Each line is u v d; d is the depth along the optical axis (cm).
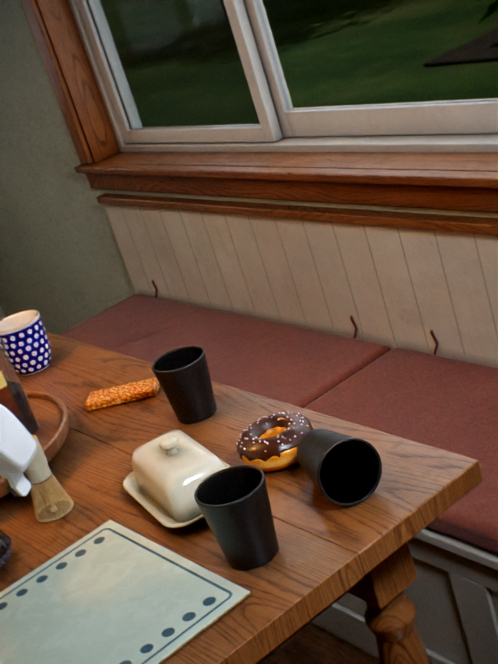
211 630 110.3
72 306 369.2
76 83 301.3
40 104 317.9
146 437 155.9
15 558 135.3
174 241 288.8
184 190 274.6
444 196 202.8
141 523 134.0
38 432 158.8
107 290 341.3
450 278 210.7
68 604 121.4
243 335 263.4
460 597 179.5
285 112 252.7
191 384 152.4
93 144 306.8
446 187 201.3
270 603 111.5
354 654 215.6
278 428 140.0
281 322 265.9
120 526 133.9
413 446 131.6
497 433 187.7
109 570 125.4
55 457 158.8
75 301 365.2
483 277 203.3
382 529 117.6
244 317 274.2
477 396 201.7
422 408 203.7
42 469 139.9
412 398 208.5
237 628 109.3
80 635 115.3
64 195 333.8
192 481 129.4
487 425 191.1
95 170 302.4
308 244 242.1
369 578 129.3
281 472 135.3
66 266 357.6
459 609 181.5
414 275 218.6
